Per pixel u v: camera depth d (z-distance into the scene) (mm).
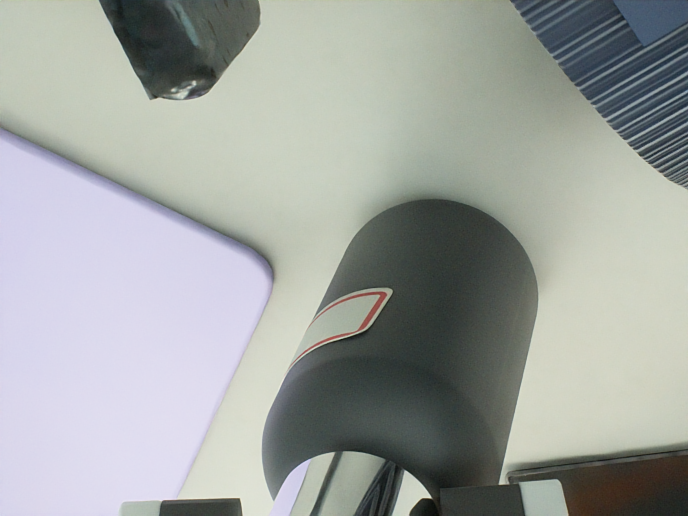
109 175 264
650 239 249
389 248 235
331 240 261
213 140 257
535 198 250
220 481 287
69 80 258
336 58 247
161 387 278
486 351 218
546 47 182
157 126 258
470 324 220
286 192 259
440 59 243
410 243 235
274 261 265
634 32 178
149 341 274
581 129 243
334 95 249
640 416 263
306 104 251
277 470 209
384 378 203
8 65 259
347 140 252
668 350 257
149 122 258
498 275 235
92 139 262
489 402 211
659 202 246
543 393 265
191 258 265
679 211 246
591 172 246
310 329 225
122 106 258
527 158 247
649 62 183
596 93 186
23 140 263
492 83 243
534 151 246
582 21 180
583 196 248
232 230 264
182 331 272
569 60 183
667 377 259
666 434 264
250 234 264
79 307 274
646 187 245
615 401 263
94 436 285
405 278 225
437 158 250
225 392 276
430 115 247
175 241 264
